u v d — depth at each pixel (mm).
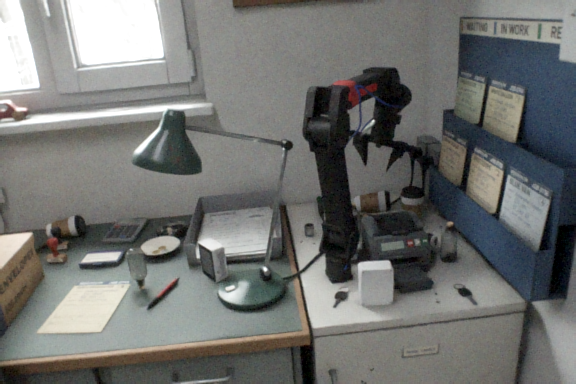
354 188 1619
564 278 892
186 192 1579
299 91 1494
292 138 1544
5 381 972
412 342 1011
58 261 1326
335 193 1052
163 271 1246
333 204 1073
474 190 1135
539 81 912
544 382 1001
